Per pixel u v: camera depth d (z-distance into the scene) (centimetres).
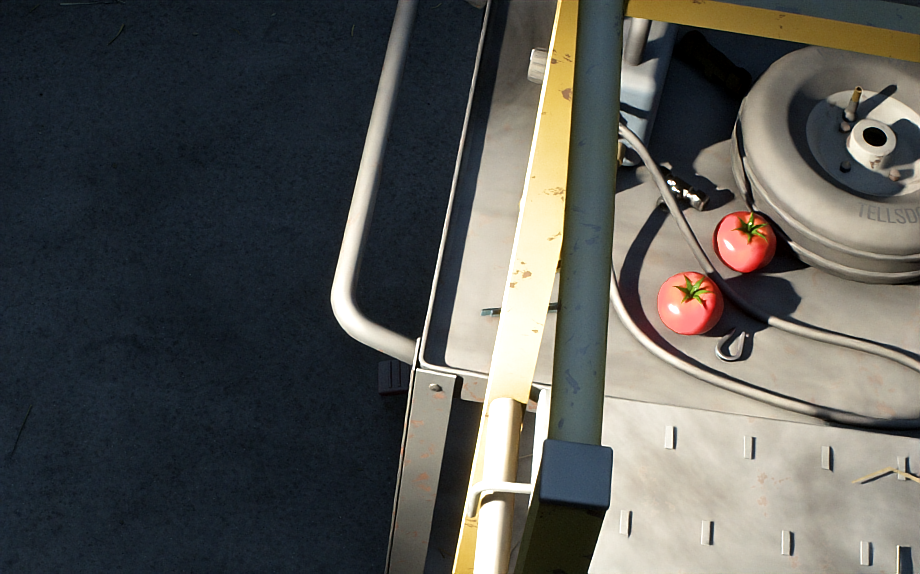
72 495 261.3
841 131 193.9
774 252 189.0
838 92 194.5
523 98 200.4
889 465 156.1
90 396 268.7
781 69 193.4
